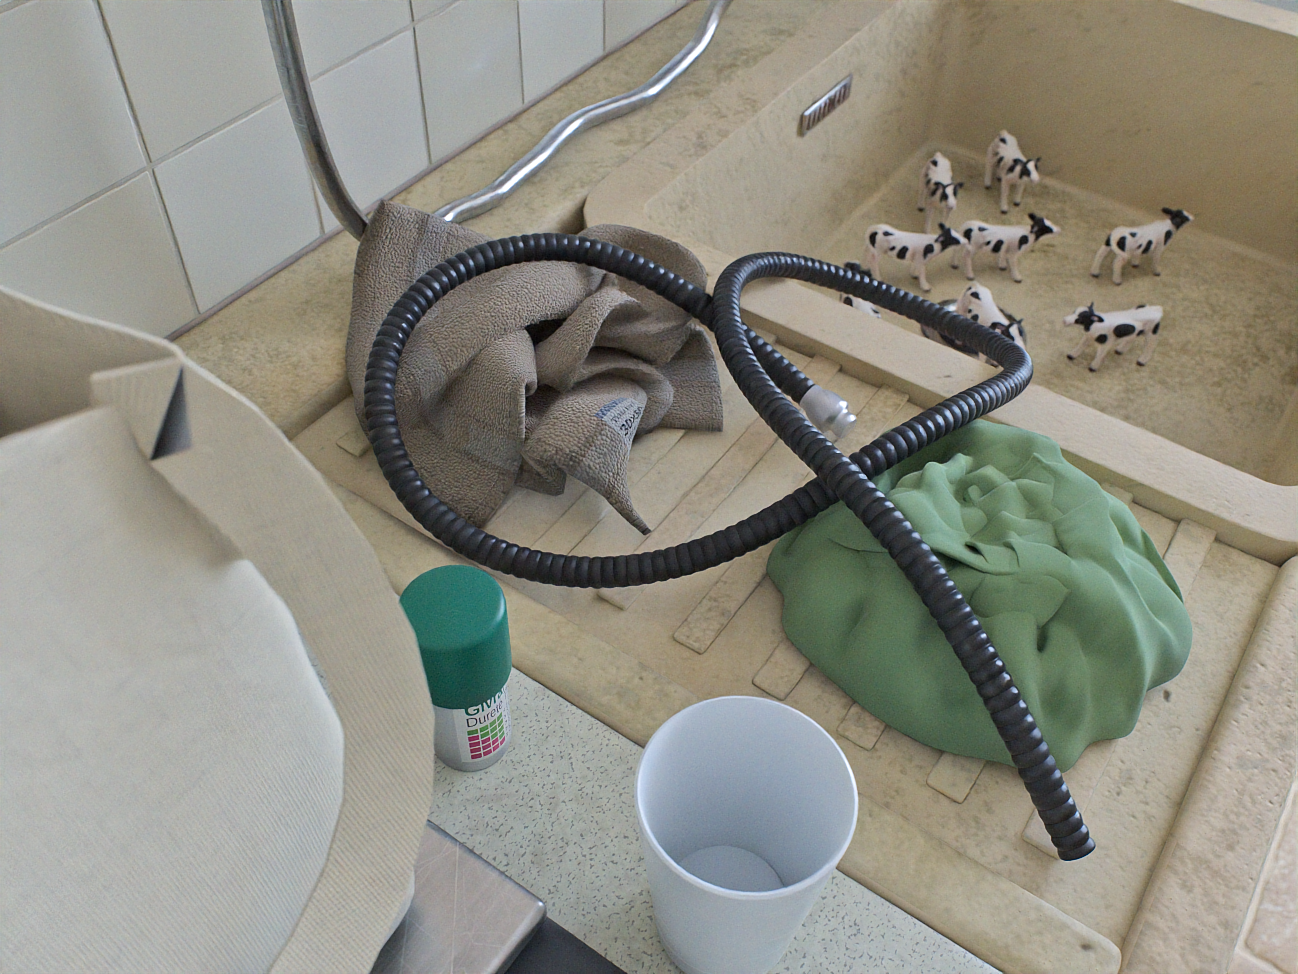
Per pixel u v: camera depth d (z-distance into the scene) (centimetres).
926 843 47.5
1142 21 103.1
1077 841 47.1
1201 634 56.7
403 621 29.9
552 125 84.2
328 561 28.0
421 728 31.4
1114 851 48.9
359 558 28.4
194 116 61.9
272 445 25.9
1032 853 48.8
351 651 29.6
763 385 56.9
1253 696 52.7
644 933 44.7
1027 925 45.3
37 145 55.3
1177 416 93.9
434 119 77.9
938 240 100.2
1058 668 49.7
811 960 44.1
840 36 94.5
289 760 31.4
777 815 43.4
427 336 61.1
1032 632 49.4
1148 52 104.3
